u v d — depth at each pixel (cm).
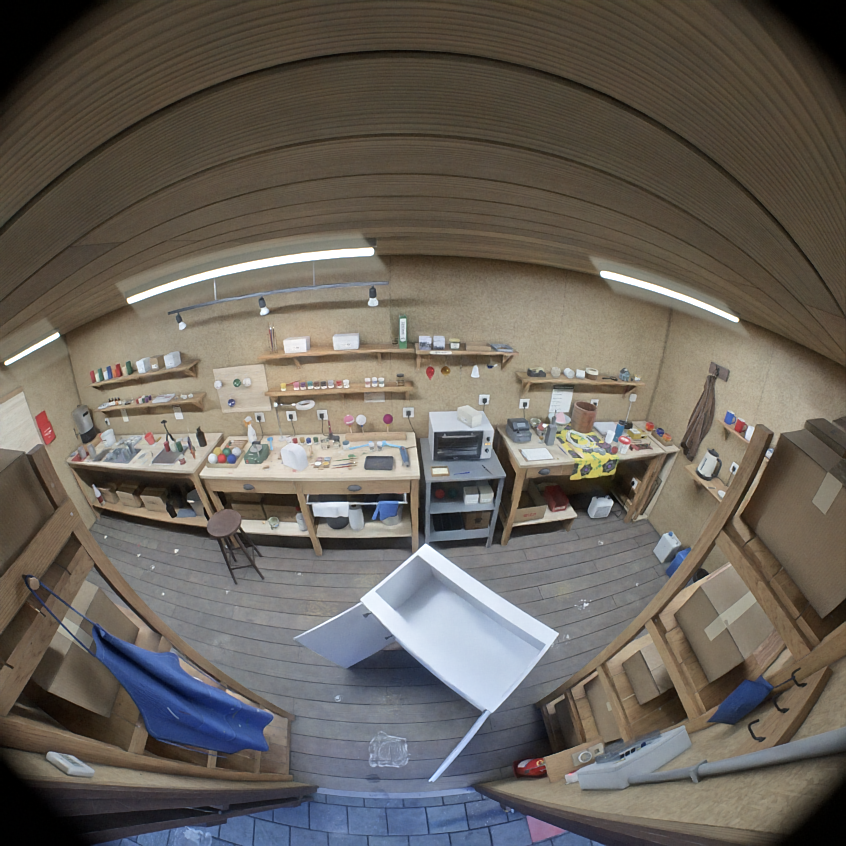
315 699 130.5
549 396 258.5
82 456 174.1
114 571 40.9
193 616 160.8
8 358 60.3
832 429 36.1
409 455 229.2
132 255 32.1
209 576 199.7
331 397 238.9
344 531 237.4
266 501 233.8
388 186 32.5
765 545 37.6
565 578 222.8
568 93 8.4
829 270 9.0
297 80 7.4
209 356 208.2
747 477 41.9
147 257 39.3
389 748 106.3
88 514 193.5
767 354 123.9
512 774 87.1
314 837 41.5
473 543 263.0
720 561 163.7
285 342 201.4
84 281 29.7
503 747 105.7
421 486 283.7
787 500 33.1
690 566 56.2
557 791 35.8
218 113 7.9
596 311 225.5
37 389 119.7
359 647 149.6
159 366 189.5
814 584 19.8
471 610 150.6
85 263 21.0
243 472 199.5
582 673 95.2
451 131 16.3
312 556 239.6
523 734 112.4
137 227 20.6
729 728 18.0
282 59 5.3
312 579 218.5
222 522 188.3
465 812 65.5
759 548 37.6
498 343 232.5
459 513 274.2
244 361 215.4
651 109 6.9
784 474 35.0
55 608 18.2
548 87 8.3
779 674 16.6
